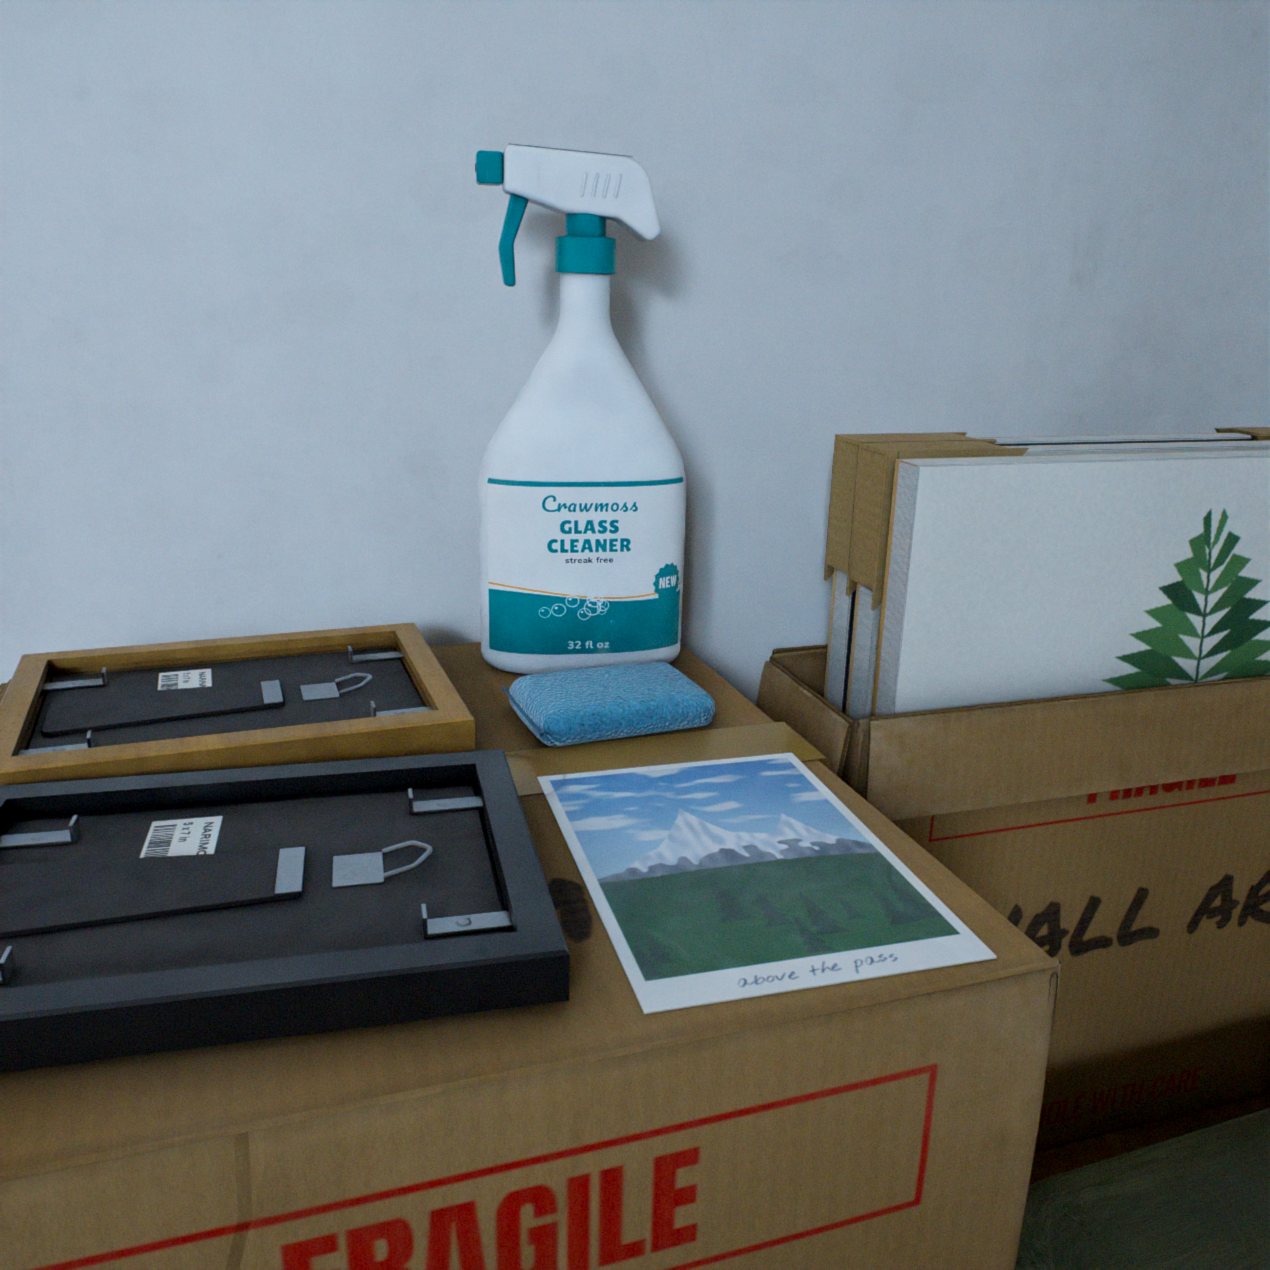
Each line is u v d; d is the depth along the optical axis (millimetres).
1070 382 831
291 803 454
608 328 607
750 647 815
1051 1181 587
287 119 622
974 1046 382
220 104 610
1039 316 806
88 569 660
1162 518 685
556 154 572
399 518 708
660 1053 338
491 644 641
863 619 701
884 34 710
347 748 505
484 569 632
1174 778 723
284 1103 308
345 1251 320
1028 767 684
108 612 671
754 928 396
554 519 612
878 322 769
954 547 645
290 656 627
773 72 696
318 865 407
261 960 334
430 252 666
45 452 634
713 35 678
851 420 785
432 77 638
